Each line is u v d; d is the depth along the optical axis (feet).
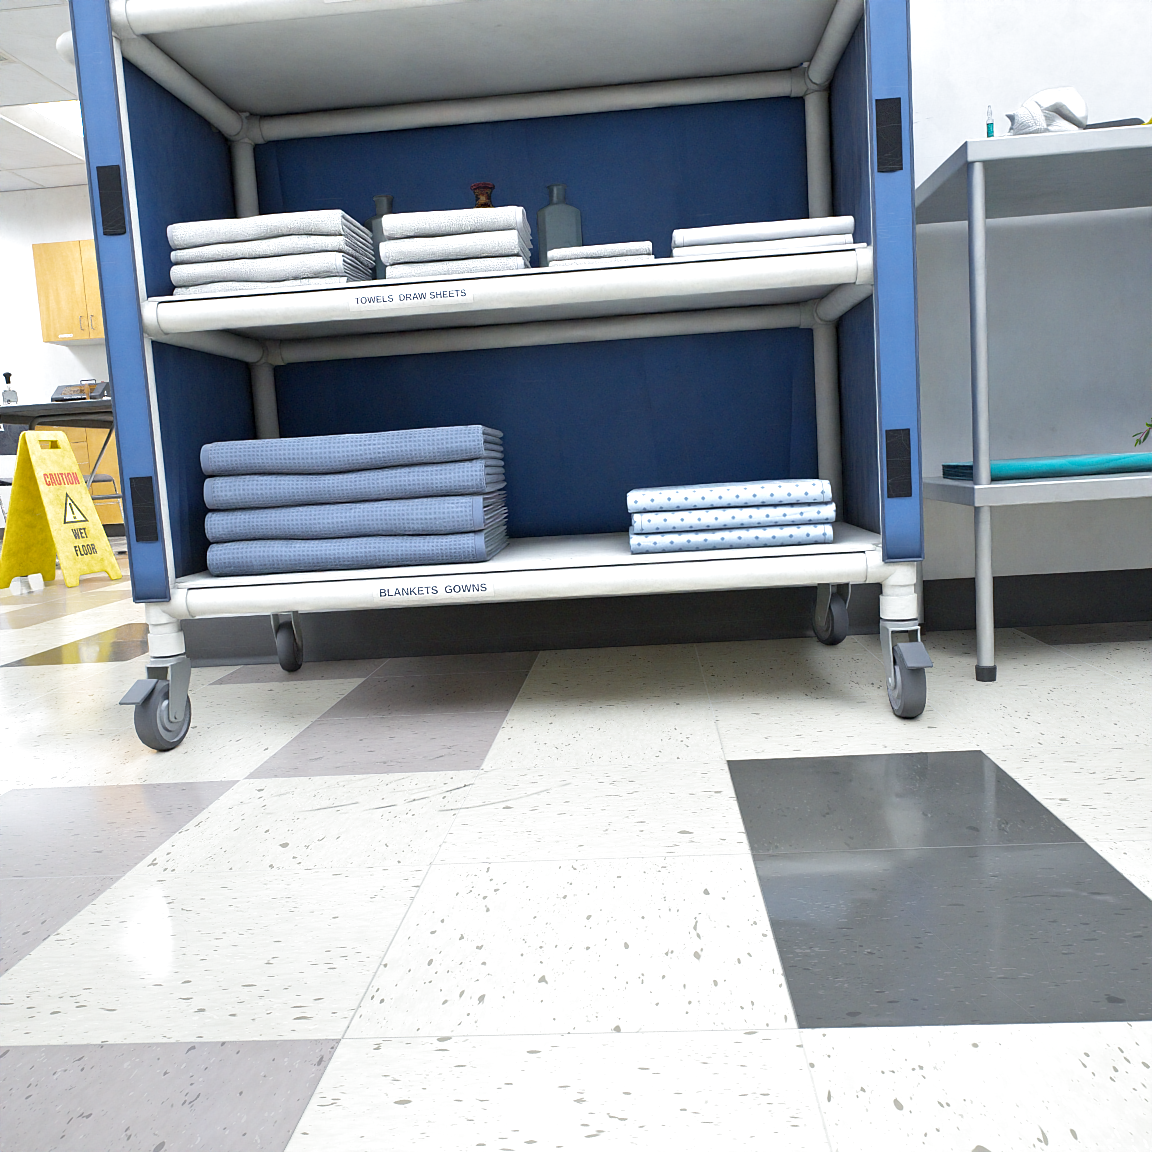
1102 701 4.786
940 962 2.517
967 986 2.400
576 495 6.524
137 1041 2.387
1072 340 6.521
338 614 7.019
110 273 4.748
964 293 6.534
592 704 5.343
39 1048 2.384
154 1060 2.304
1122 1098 1.968
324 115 6.230
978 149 5.008
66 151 23.886
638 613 6.881
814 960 2.565
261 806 4.029
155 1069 2.269
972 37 6.367
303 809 3.961
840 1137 1.908
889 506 4.626
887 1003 2.349
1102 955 2.502
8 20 17.084
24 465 13.606
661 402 6.420
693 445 6.437
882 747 4.289
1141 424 6.548
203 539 5.693
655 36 5.468
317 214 4.902
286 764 4.591
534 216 6.355
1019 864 3.054
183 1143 2.009
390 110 6.199
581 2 5.002
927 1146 1.869
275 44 5.267
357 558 5.066
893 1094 2.023
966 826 3.373
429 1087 2.140
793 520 4.910
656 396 6.418
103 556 14.025
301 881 3.263
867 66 4.432
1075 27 6.322
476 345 6.335
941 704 4.911
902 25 4.404
